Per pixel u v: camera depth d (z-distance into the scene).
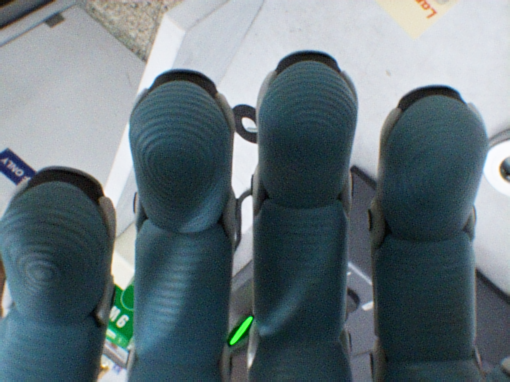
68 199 0.056
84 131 1.664
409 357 0.083
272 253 0.084
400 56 0.358
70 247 0.055
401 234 0.079
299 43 0.395
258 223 0.086
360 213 0.416
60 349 0.067
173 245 0.076
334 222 0.083
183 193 0.068
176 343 0.080
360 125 0.413
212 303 0.080
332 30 0.373
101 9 1.918
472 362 0.083
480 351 0.399
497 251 0.418
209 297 0.080
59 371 0.068
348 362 0.089
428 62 0.349
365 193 0.427
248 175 0.528
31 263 0.055
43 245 0.054
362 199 0.423
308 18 0.378
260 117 0.071
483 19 0.314
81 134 1.655
